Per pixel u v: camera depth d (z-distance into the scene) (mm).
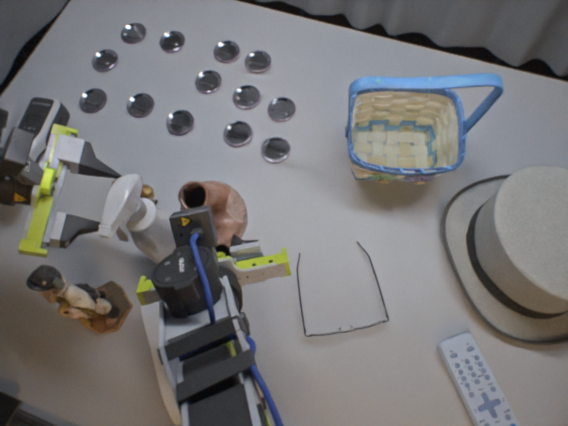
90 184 827
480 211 717
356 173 745
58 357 710
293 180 806
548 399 647
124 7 994
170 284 401
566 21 789
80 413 677
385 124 807
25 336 726
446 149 741
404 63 891
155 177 825
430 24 887
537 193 638
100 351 710
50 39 970
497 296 690
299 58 912
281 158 819
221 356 389
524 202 634
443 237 718
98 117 884
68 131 637
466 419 643
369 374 673
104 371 698
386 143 817
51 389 692
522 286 621
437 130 779
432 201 775
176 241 465
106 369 699
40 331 728
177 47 937
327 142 833
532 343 665
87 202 813
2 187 562
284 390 672
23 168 514
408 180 729
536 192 638
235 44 927
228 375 366
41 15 967
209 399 365
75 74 929
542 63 996
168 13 980
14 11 917
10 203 579
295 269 742
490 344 680
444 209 768
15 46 950
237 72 908
